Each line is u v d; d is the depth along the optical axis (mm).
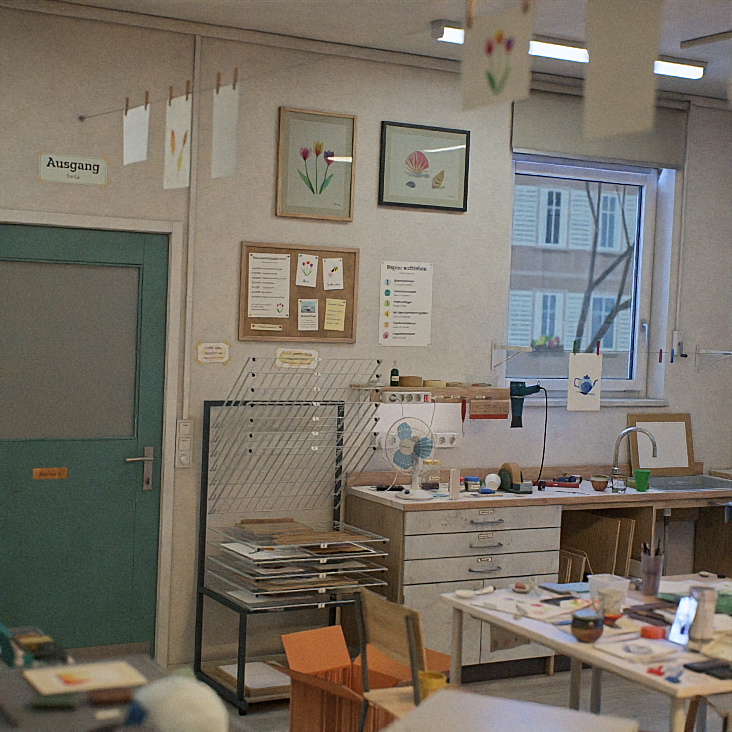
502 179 6945
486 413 6680
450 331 6849
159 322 6089
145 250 6035
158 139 6028
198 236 6150
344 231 6515
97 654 6045
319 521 6549
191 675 3450
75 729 2745
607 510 7171
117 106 5927
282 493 6442
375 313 6628
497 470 7007
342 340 6532
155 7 5796
